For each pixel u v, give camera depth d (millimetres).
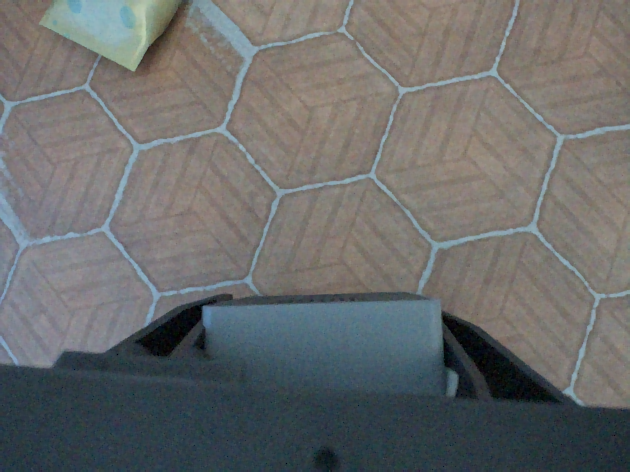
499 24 131
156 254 132
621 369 119
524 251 124
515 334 122
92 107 139
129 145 136
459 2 132
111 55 130
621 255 122
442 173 128
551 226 124
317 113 133
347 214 129
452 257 125
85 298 133
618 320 120
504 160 127
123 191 135
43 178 138
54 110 140
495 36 130
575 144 126
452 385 80
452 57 131
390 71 132
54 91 140
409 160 129
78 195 136
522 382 87
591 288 122
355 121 131
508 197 126
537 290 123
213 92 136
